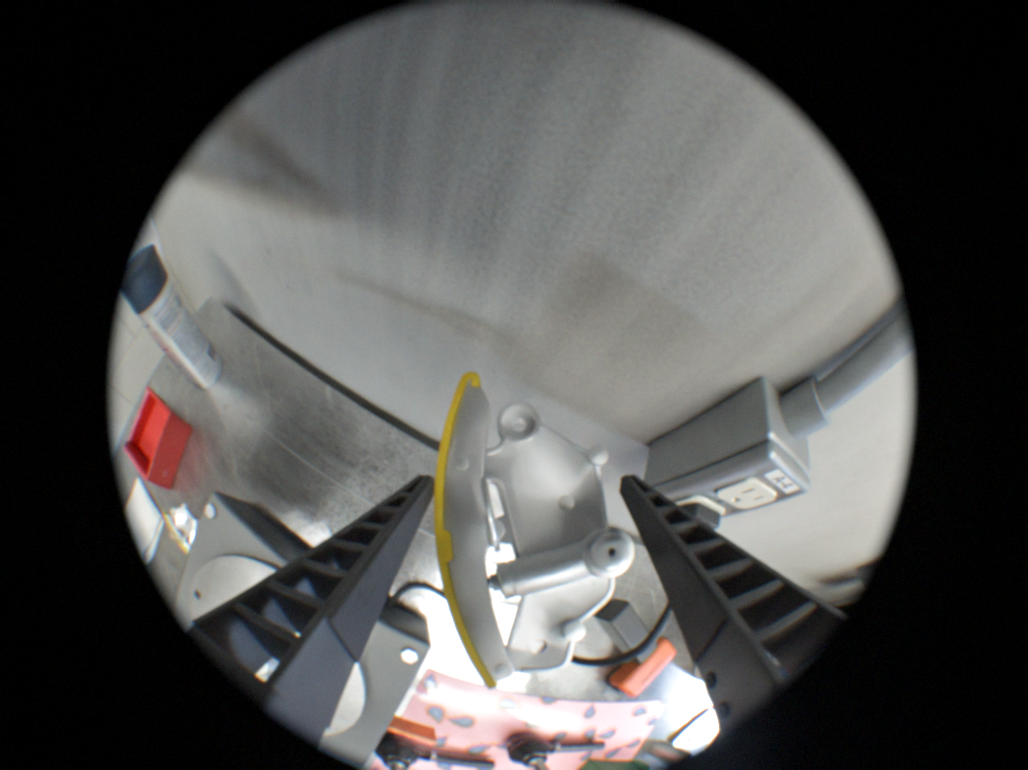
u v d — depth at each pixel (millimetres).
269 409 312
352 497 306
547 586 78
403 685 164
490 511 64
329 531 279
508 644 70
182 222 218
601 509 94
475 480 96
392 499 76
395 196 127
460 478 96
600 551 77
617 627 277
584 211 105
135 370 417
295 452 303
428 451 358
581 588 81
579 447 105
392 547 59
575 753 187
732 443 124
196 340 232
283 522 263
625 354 156
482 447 102
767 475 105
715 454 133
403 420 390
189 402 263
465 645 67
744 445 115
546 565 80
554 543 89
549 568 79
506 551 329
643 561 364
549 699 240
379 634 184
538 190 104
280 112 82
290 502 276
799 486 99
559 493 97
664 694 258
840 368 80
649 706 244
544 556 83
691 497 149
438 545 84
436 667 238
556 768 166
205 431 261
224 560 149
